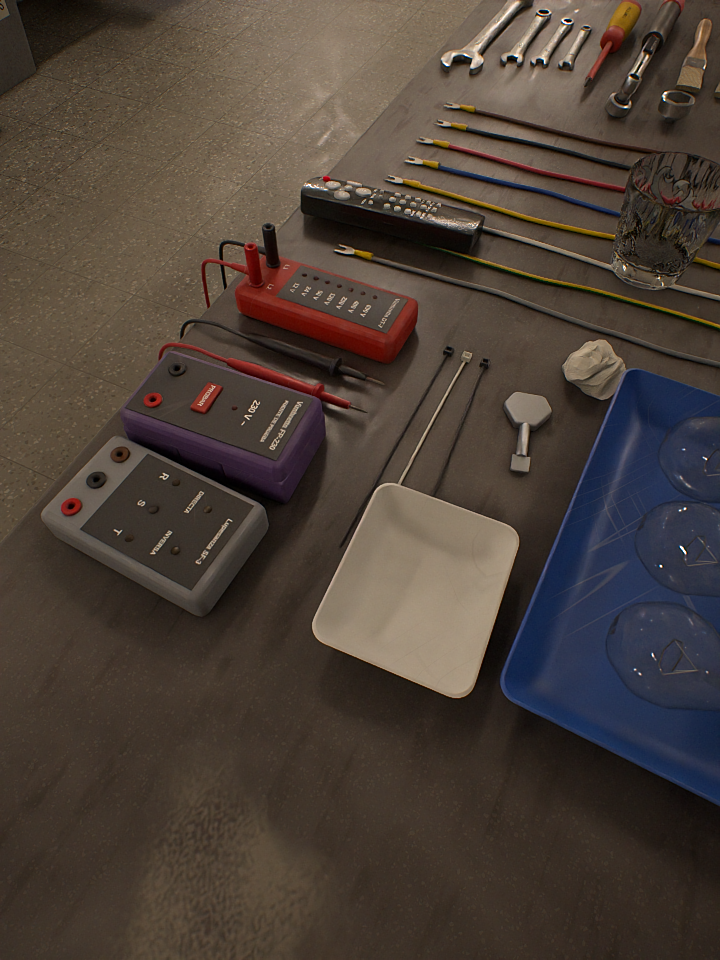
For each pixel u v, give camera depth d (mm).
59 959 316
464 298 579
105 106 2430
